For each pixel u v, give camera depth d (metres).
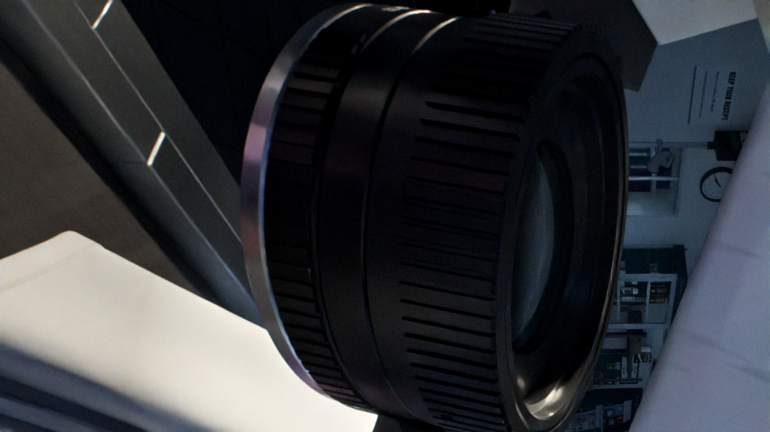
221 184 0.435
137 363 0.269
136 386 0.261
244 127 2.062
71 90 0.324
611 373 7.111
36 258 0.275
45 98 0.316
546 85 0.069
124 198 0.367
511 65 0.067
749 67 4.095
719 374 0.074
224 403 0.282
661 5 0.093
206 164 0.419
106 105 0.334
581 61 0.078
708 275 0.075
